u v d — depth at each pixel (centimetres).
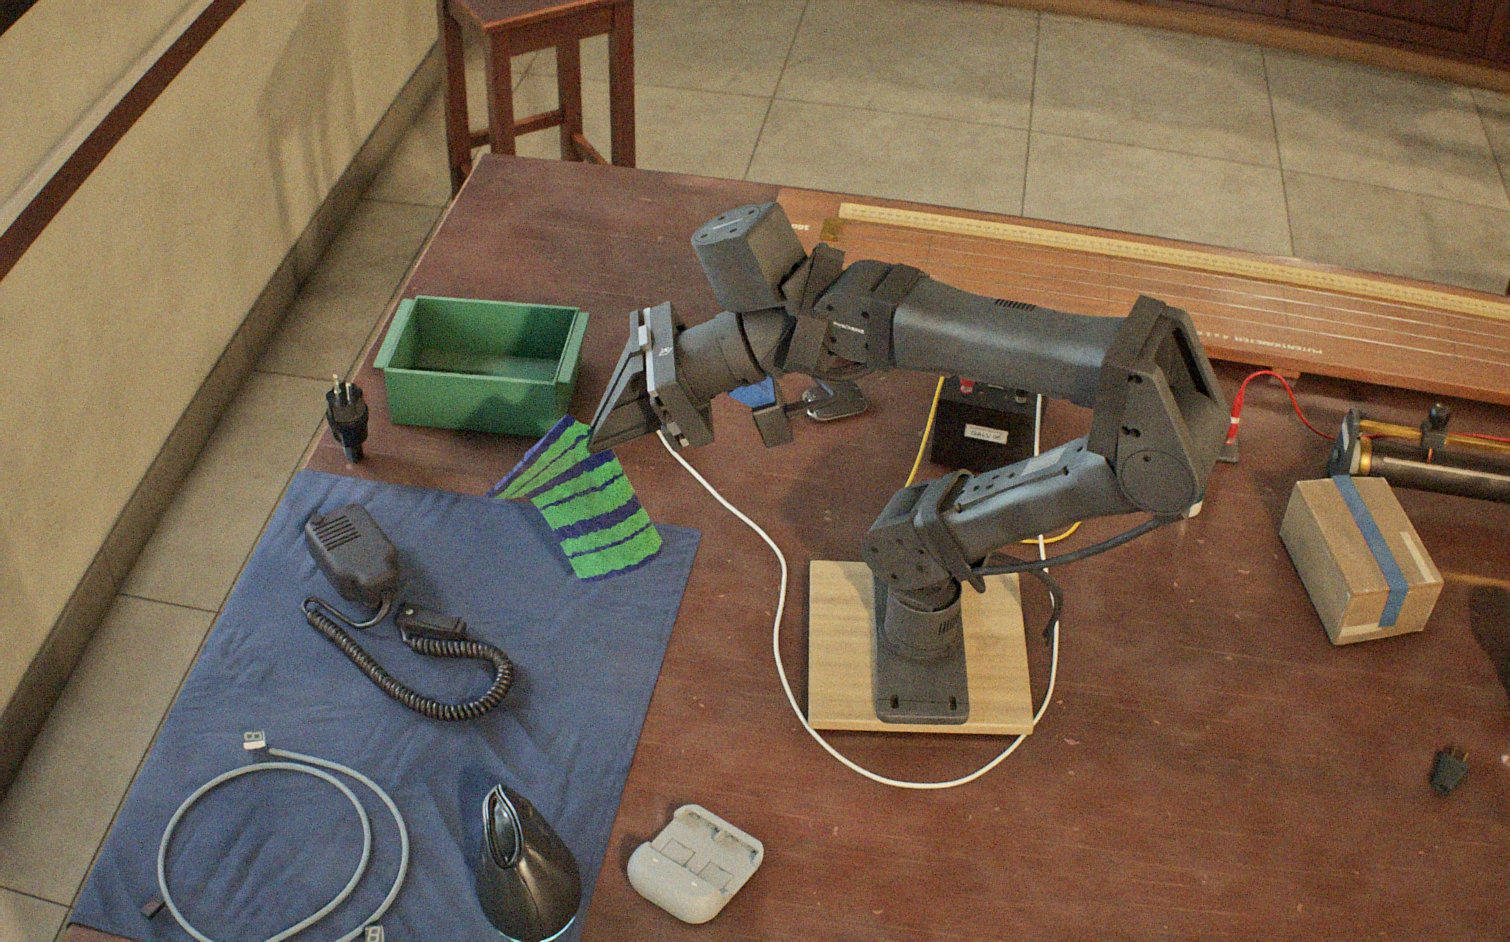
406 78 375.6
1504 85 415.6
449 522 156.9
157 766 134.1
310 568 151.9
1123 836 132.0
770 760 137.4
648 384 129.0
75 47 230.4
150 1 250.6
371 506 158.2
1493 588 153.1
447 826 131.3
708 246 125.9
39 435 239.3
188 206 278.3
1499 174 383.9
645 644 146.3
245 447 297.8
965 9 431.2
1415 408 173.2
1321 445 168.1
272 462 295.0
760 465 163.8
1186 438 114.5
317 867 127.8
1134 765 137.4
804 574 153.1
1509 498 156.5
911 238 187.4
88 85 236.6
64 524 250.7
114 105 242.9
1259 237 356.1
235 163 294.2
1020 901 127.3
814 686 141.3
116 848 127.7
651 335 132.9
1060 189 366.8
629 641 146.5
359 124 351.8
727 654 145.8
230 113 288.3
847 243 186.3
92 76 237.3
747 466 163.7
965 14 429.0
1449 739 139.2
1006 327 118.9
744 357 129.7
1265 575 154.1
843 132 381.6
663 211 196.0
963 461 162.8
